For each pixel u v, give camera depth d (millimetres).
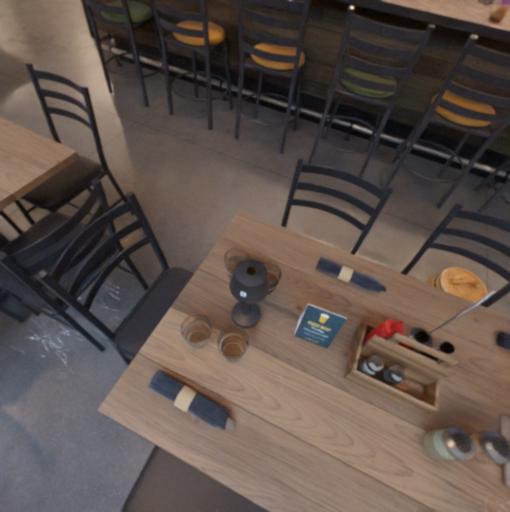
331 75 2399
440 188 2465
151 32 2777
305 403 739
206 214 2080
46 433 1275
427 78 2148
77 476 1201
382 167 2565
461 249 1224
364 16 2039
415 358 689
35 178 1110
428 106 2273
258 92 2617
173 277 1245
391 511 631
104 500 1166
